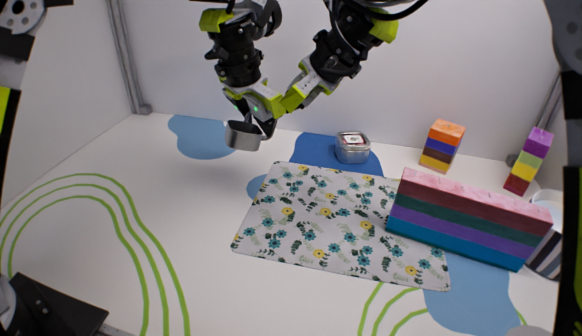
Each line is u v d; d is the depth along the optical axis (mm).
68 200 559
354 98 762
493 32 605
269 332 377
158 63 816
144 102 903
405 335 379
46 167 627
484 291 436
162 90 865
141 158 698
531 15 566
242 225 532
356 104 770
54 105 624
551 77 624
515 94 667
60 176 621
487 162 760
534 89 650
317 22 676
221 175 657
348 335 378
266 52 740
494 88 672
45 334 292
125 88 851
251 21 413
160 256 466
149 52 802
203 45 761
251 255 477
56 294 353
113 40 767
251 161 709
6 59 192
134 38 786
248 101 452
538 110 674
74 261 441
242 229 524
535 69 625
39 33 545
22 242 458
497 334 376
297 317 396
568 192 138
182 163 688
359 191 630
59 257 444
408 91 723
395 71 702
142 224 521
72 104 675
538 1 546
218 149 748
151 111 907
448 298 426
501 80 658
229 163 698
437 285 443
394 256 489
